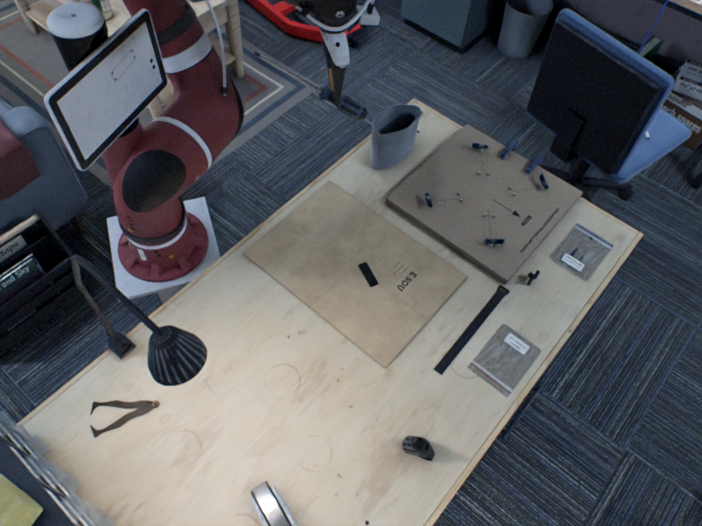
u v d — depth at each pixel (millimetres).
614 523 1864
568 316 1283
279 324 1243
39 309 2106
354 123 2798
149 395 1147
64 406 1129
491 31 3232
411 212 1400
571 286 1325
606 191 2626
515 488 1909
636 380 2134
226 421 1125
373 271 1321
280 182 2578
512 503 1883
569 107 2002
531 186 1461
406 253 1351
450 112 2866
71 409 1126
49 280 2017
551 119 2104
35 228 2117
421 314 1266
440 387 1181
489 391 1180
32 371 2059
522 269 1345
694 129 2722
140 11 982
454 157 1504
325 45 1073
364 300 1279
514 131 2812
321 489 1065
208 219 1444
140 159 1070
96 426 1111
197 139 1096
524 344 1241
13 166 1856
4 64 2917
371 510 1049
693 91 2671
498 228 1384
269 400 1151
